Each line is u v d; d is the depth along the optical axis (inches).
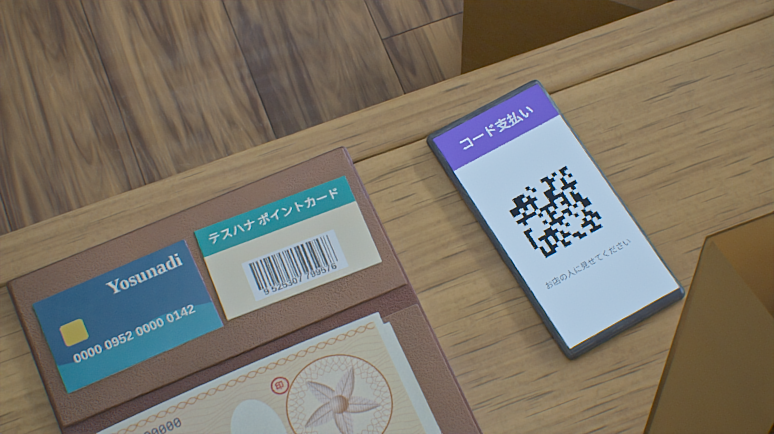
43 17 81.20
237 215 37.47
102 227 37.75
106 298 36.78
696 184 37.75
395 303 36.67
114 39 80.61
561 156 37.76
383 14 80.73
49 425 35.96
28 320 36.67
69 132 78.71
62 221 37.84
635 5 68.75
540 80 38.90
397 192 37.89
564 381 36.02
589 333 36.09
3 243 37.67
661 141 38.20
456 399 35.69
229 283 36.83
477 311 36.71
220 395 35.54
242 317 36.55
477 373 36.15
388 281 36.79
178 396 35.60
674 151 38.09
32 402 36.18
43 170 77.96
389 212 37.70
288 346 36.35
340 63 79.74
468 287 36.93
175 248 37.20
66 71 79.99
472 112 38.32
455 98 38.78
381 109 38.73
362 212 37.46
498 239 37.03
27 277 37.07
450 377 35.88
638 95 38.68
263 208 37.52
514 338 36.44
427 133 38.49
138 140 78.44
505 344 36.39
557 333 36.14
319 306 36.60
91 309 36.69
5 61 80.30
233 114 78.83
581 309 36.31
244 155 38.36
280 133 78.37
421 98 38.81
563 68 39.01
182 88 79.45
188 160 77.95
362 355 35.83
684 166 37.94
